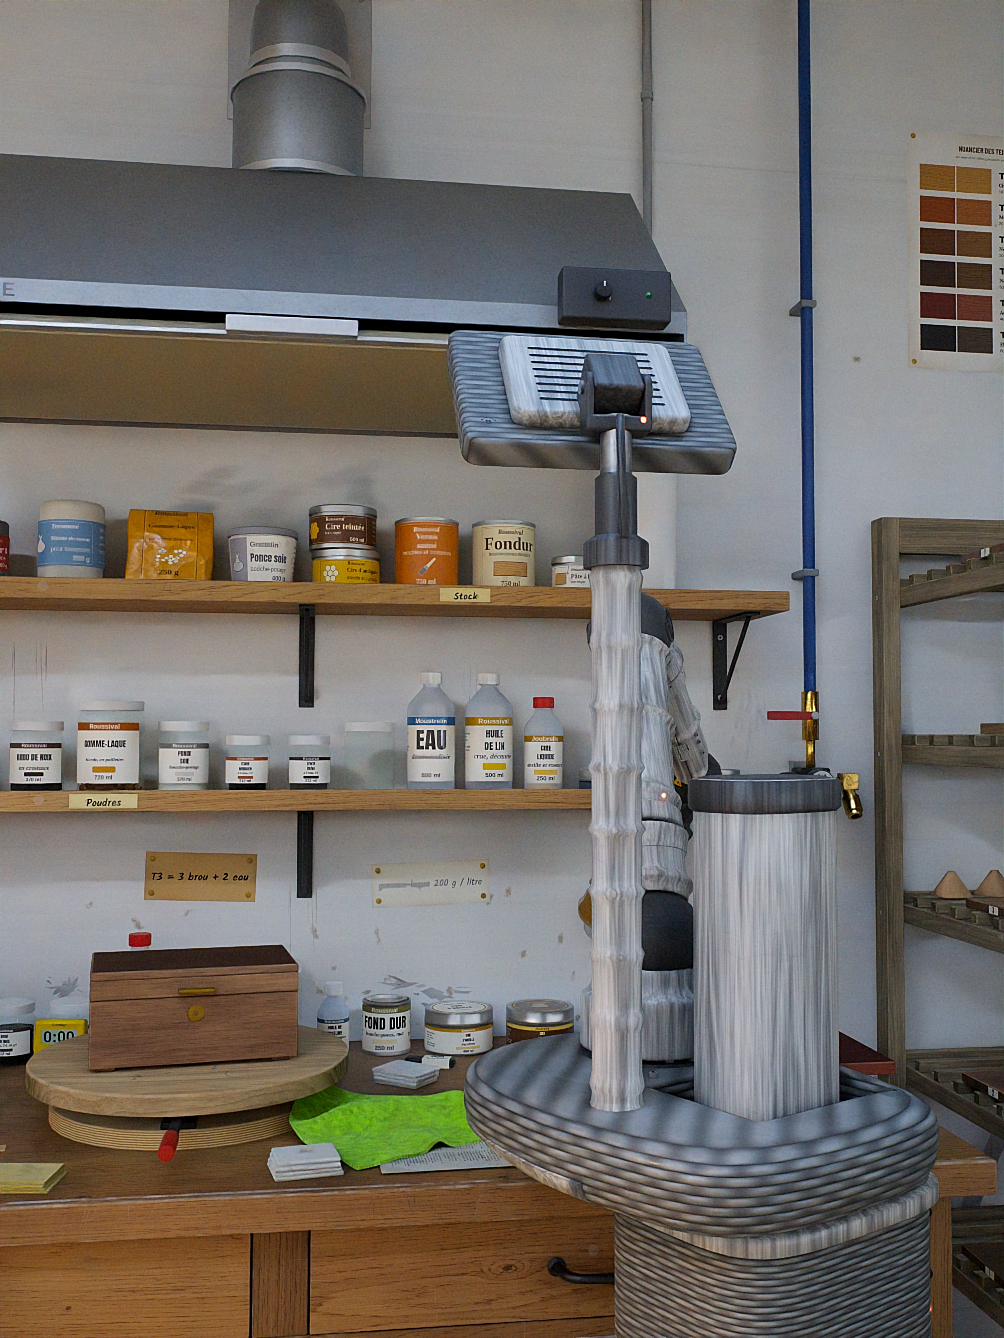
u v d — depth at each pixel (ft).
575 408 3.932
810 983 3.845
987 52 7.584
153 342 5.342
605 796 3.711
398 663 6.917
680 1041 4.128
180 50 6.908
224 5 6.953
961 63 7.557
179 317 6.826
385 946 6.836
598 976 3.703
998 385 7.492
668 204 7.258
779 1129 3.501
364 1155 4.826
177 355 5.525
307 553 6.876
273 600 6.203
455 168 7.092
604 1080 3.672
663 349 4.239
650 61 7.221
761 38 7.385
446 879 6.894
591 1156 3.514
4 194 5.746
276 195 6.054
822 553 7.289
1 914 6.567
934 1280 4.961
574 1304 4.780
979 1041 7.284
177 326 5.295
